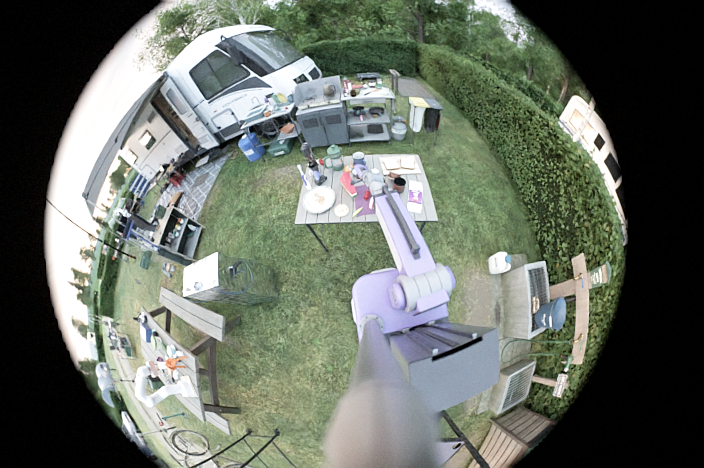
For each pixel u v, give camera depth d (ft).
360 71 12.511
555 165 1.829
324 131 6.651
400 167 3.519
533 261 3.458
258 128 8.572
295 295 5.094
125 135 4.386
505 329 2.965
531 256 3.536
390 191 1.916
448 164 6.097
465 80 5.333
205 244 6.895
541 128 1.894
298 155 7.988
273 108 6.008
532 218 3.631
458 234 4.799
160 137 6.807
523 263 3.661
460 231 4.861
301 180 7.085
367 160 3.828
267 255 5.909
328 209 3.433
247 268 4.022
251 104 6.747
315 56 10.884
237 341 4.699
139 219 4.241
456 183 5.616
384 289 1.855
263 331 4.756
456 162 6.069
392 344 1.443
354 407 0.174
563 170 1.486
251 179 8.001
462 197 5.343
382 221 1.849
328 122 6.201
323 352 4.173
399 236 1.578
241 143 7.473
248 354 4.447
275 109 5.914
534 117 1.917
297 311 4.884
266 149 8.972
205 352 4.548
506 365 2.399
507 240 4.203
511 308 2.965
